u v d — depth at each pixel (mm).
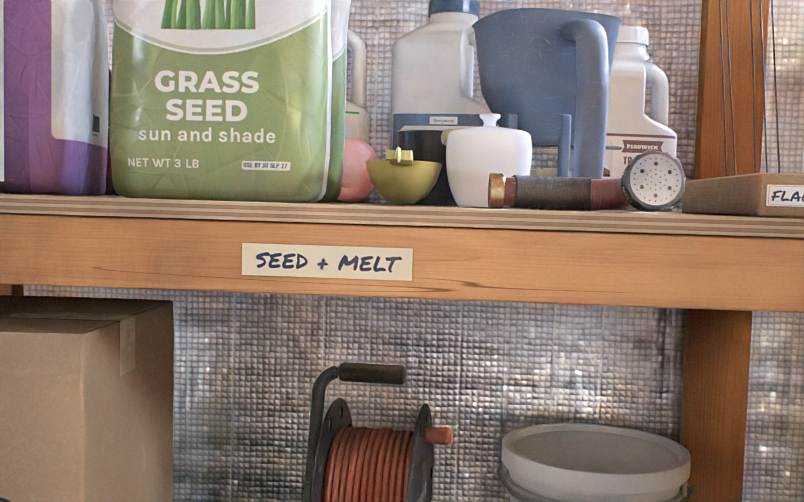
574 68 962
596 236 753
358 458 1174
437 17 1230
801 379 1415
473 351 1451
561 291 758
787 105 1389
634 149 1183
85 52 946
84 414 846
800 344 1411
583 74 895
